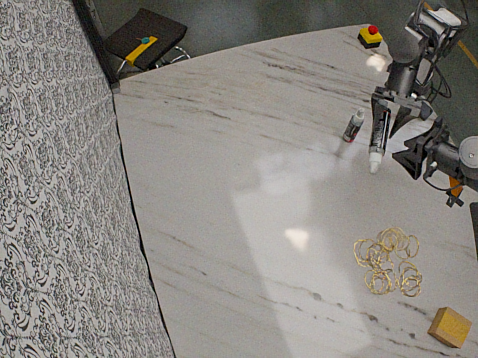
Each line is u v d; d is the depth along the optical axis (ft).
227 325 2.651
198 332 2.627
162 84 3.636
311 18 7.692
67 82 1.993
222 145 3.312
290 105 3.500
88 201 1.889
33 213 1.149
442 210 3.020
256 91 3.576
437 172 3.187
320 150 3.285
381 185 3.133
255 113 3.460
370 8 7.972
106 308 1.576
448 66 7.181
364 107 3.499
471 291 2.679
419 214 3.009
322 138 3.339
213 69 3.710
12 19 1.206
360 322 2.634
